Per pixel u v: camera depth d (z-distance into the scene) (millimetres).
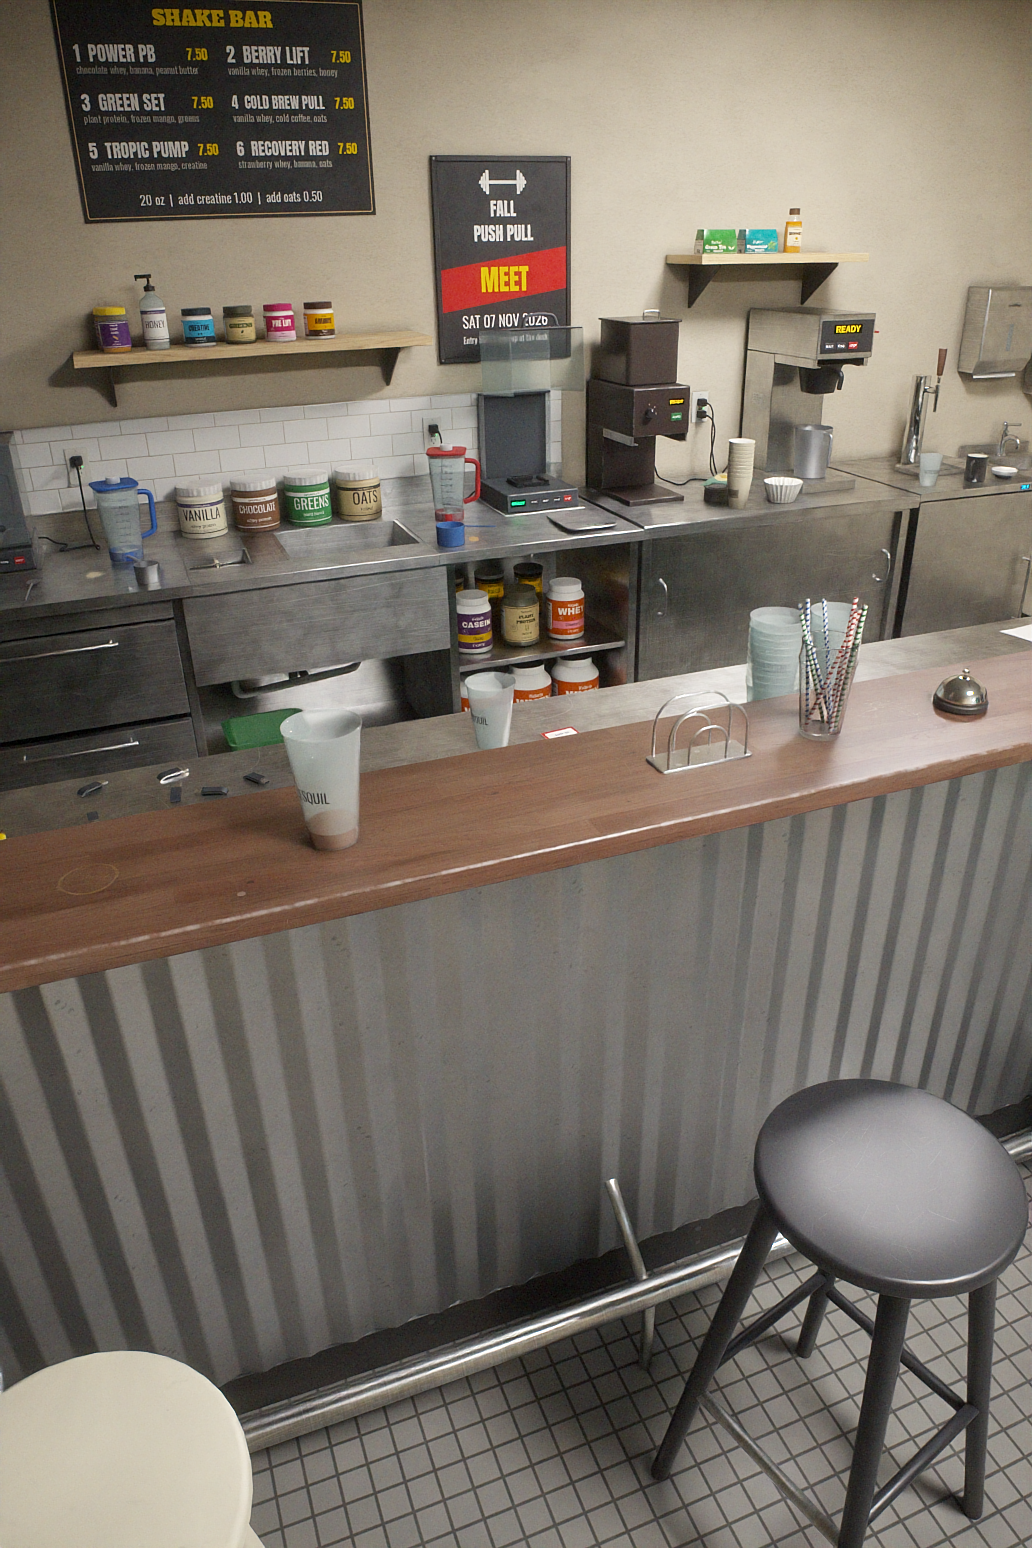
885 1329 1179
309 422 3528
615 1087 1716
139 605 2954
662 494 3757
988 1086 2135
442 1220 1702
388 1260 1688
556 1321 1646
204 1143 1449
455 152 3333
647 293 3766
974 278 4226
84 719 3006
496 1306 1851
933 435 4489
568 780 1455
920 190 3971
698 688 2200
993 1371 1770
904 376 4308
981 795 1724
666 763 1487
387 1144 1582
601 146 3486
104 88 2919
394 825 1353
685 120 3546
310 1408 1523
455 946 1459
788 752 1520
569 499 3657
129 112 2967
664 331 3507
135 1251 1492
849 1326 1858
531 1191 1753
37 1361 1514
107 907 1196
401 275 3439
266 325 3228
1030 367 4477
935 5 3675
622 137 3497
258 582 3010
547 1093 1661
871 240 3989
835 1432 1686
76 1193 1418
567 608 3578
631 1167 1817
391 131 3240
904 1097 1367
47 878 1253
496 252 3507
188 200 3120
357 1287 1698
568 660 3705
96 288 3136
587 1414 1727
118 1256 1482
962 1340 1824
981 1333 1349
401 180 3313
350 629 3205
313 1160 1540
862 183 3875
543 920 1504
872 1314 1877
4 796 1827
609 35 3341
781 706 1667
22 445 3239
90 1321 1514
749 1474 1631
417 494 3765
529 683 3650
